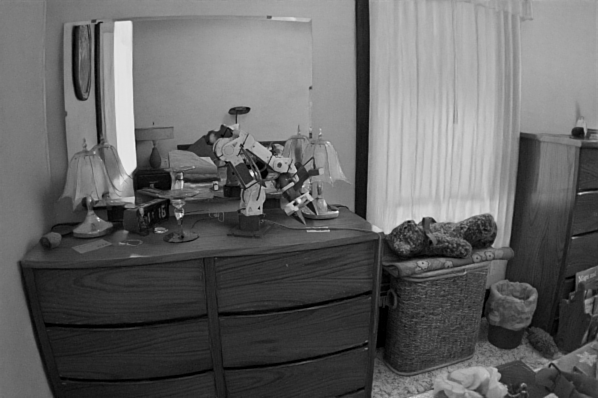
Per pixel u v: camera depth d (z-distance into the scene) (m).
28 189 1.325
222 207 1.799
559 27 2.122
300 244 1.365
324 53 1.775
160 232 1.447
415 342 1.809
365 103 1.853
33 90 1.372
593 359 0.857
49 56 1.459
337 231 1.488
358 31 1.772
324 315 1.462
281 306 1.402
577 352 0.908
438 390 0.737
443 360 1.884
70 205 1.613
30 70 1.326
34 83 1.379
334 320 1.483
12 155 1.182
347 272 1.460
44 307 1.205
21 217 1.244
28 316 1.208
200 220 1.644
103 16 1.488
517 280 2.224
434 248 1.770
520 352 1.958
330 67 1.796
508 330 1.958
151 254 1.251
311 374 1.501
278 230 1.506
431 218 1.995
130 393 1.319
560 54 2.161
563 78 2.202
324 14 1.736
